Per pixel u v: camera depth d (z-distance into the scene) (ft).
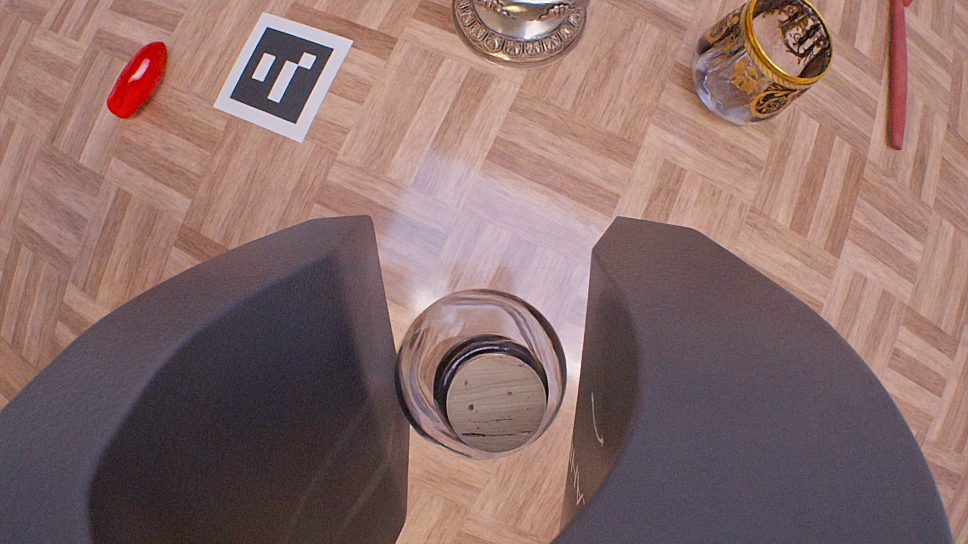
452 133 1.162
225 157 1.161
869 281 1.153
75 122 1.164
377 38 1.170
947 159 1.165
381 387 0.290
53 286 1.150
